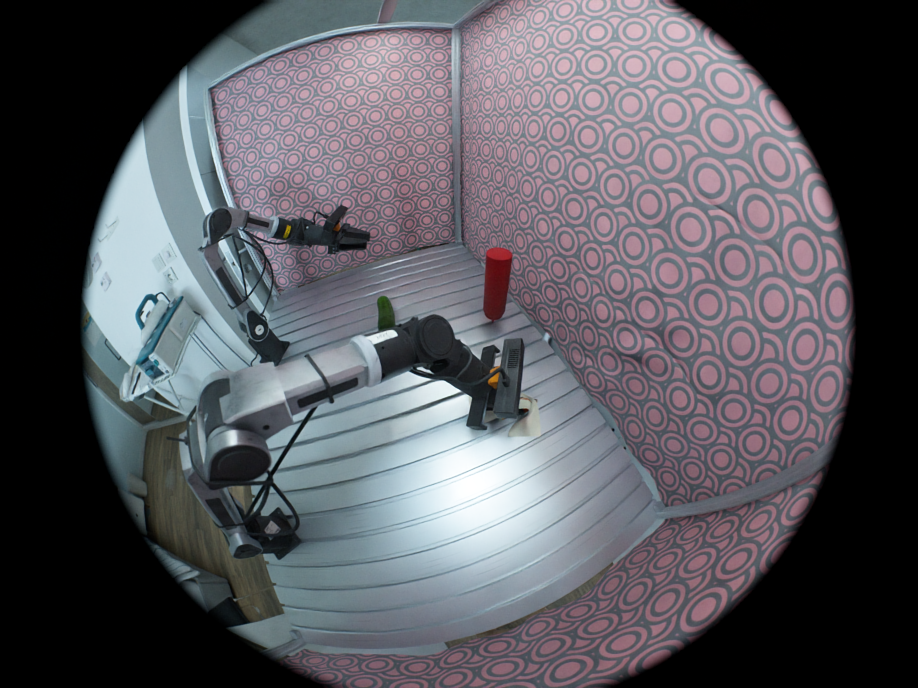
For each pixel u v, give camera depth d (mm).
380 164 580
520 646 87
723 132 67
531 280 554
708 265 167
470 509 310
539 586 205
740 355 141
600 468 343
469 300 670
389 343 233
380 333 238
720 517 110
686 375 231
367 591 182
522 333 576
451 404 448
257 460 112
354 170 555
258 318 409
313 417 411
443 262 801
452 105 499
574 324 462
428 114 512
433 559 244
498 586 207
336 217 472
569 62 172
